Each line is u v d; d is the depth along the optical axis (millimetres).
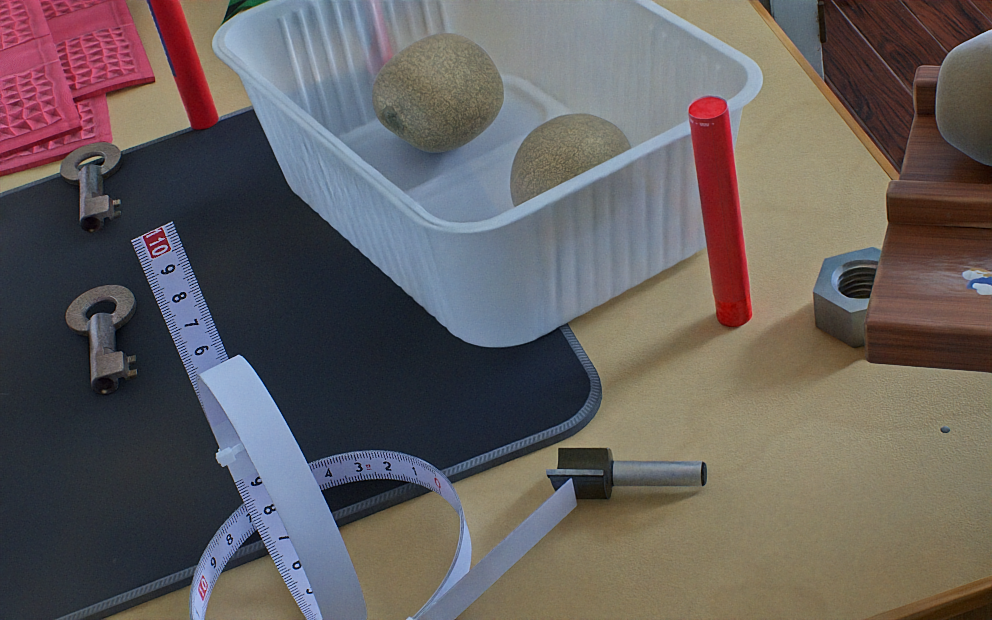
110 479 619
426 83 699
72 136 793
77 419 646
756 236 662
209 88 773
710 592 540
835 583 534
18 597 584
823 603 529
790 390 598
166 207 737
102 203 731
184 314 537
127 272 708
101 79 820
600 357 627
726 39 764
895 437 574
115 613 576
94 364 653
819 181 679
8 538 606
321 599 505
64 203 753
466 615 550
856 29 2075
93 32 855
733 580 541
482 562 547
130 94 817
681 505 568
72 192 758
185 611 572
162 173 757
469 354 635
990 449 563
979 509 545
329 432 617
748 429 588
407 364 637
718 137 575
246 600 571
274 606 567
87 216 727
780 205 673
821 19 1806
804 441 579
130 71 823
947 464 561
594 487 570
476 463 593
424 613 536
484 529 575
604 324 640
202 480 611
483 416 610
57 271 717
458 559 550
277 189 733
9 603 583
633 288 652
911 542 540
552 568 558
